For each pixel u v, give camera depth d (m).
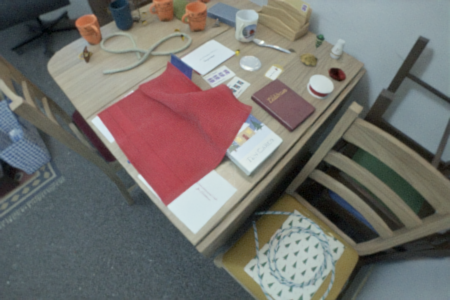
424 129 0.848
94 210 1.276
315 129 0.710
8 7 1.383
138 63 0.791
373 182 0.614
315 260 0.750
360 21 0.782
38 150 1.294
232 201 0.574
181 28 0.913
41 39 2.057
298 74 0.796
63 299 1.042
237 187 0.592
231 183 0.597
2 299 1.019
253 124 0.642
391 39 0.742
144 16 0.961
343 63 0.839
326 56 0.854
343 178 0.788
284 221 0.818
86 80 0.765
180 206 0.563
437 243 0.602
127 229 1.234
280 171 0.659
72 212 1.264
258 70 0.797
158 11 0.888
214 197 0.577
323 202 0.938
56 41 2.035
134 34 0.894
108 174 0.968
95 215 1.263
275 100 0.709
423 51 0.688
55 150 1.458
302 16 0.849
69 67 0.799
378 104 0.517
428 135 0.849
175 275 1.130
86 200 1.303
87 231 1.217
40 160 1.346
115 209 1.285
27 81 0.783
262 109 0.714
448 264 0.670
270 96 0.716
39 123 0.580
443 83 0.699
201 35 0.890
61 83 0.759
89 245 1.181
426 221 0.536
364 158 0.948
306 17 0.842
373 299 0.882
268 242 0.781
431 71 0.706
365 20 0.766
